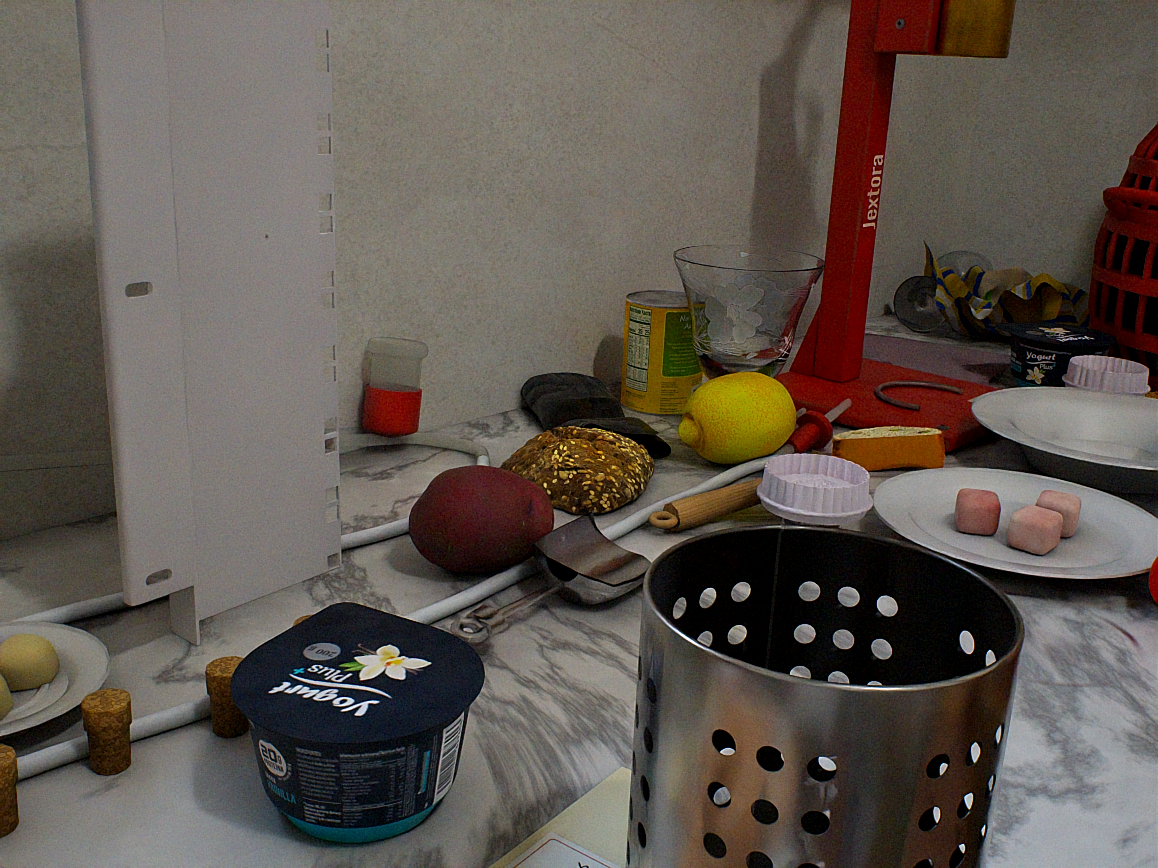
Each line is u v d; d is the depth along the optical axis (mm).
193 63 601
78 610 671
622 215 1155
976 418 989
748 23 1229
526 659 654
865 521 870
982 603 408
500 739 578
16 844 489
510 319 1076
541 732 585
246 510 689
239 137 631
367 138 917
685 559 429
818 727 336
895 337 1448
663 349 1081
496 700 612
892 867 350
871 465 972
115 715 527
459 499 716
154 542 612
